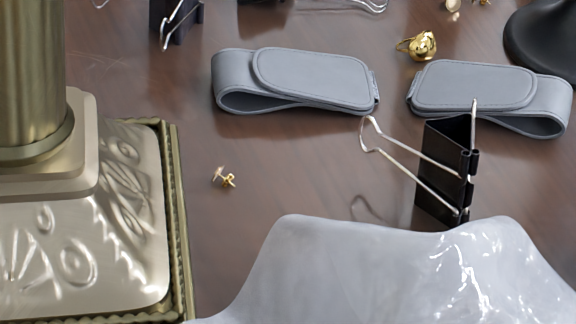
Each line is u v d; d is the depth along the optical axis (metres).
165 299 0.656
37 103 0.629
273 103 0.801
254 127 0.790
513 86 0.822
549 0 0.922
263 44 0.855
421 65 0.858
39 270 0.638
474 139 0.751
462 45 0.880
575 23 0.868
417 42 0.853
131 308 0.644
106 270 0.647
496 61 0.871
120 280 0.647
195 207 0.732
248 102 0.804
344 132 0.797
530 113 0.806
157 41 0.844
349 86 0.816
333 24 0.881
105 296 0.644
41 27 0.611
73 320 0.635
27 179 0.636
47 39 0.618
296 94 0.794
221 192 0.744
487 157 0.795
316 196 0.751
